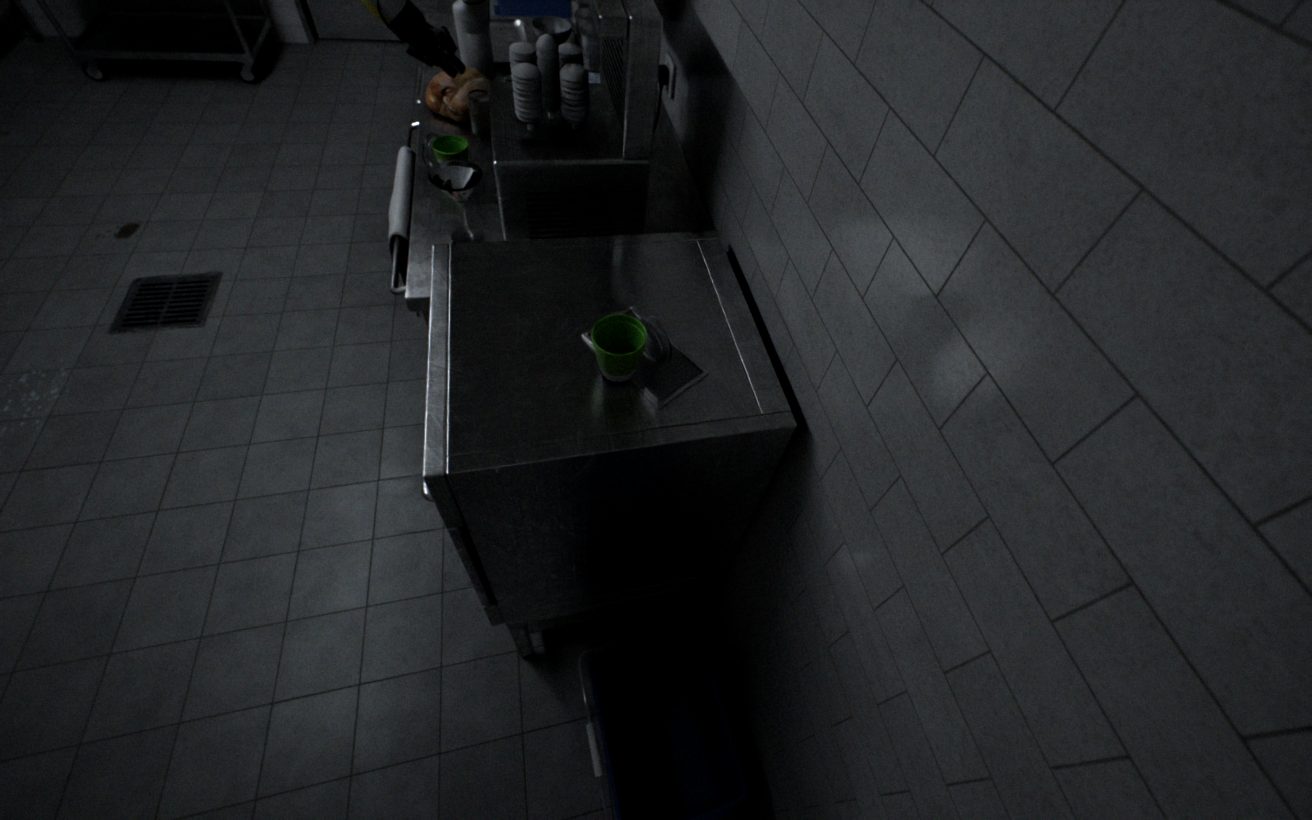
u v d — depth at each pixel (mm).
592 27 1869
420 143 1517
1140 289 401
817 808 1065
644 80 1049
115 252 2327
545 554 1063
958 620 625
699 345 980
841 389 818
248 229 2501
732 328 1015
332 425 1969
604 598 1337
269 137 2926
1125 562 433
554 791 1425
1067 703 497
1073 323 454
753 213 1065
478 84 1577
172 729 1407
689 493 1003
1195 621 389
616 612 1591
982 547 578
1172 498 395
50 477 1744
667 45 1515
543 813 1396
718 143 1211
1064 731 504
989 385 546
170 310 2179
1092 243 432
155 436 1866
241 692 1471
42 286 2178
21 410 1864
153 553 1648
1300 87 309
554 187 1176
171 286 2251
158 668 1481
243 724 1431
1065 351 464
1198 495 379
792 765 1169
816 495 932
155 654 1499
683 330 997
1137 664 432
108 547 1643
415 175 1431
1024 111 477
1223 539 367
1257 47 325
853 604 850
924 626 686
